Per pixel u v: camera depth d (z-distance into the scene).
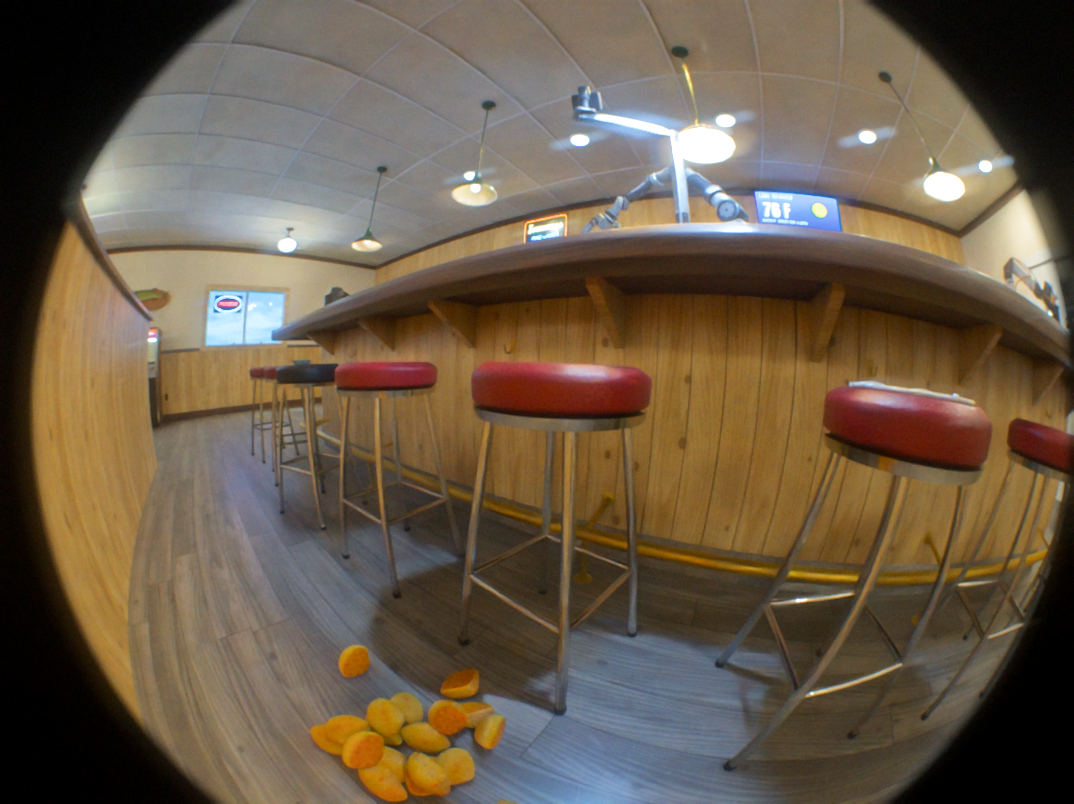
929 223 1.359
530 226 3.627
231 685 0.287
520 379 0.497
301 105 1.146
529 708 0.529
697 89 1.354
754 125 1.556
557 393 0.487
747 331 0.905
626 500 0.712
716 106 1.485
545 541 0.918
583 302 1.180
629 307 1.096
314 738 0.275
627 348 1.118
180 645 0.269
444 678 0.592
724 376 0.961
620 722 0.481
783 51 0.657
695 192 2.885
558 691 0.516
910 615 0.463
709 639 0.724
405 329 1.730
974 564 0.342
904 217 1.580
